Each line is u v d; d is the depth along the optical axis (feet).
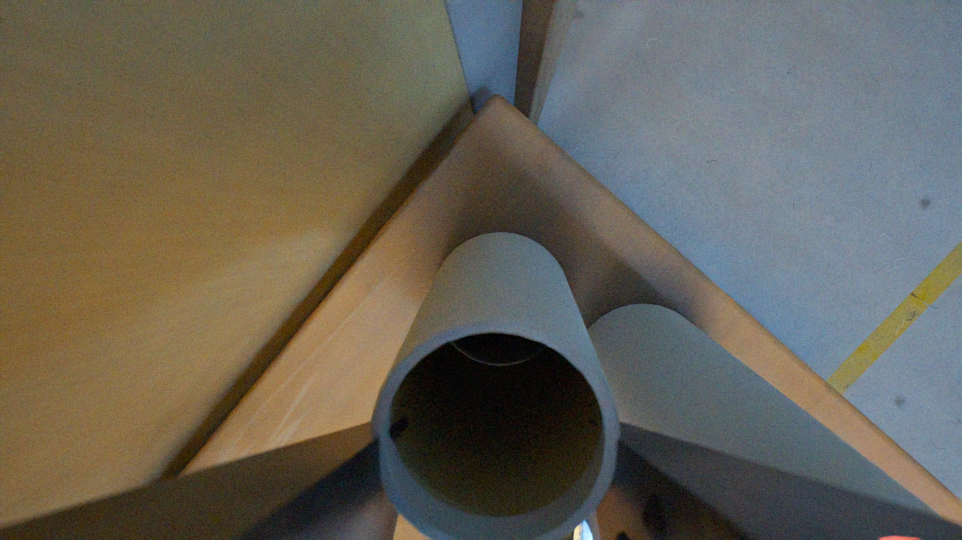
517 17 0.752
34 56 0.210
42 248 0.291
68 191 0.277
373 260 0.869
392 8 0.433
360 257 0.873
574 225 0.855
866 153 3.516
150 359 0.535
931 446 3.738
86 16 0.216
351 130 0.548
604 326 0.826
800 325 3.660
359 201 0.773
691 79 3.487
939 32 3.418
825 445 0.391
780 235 3.592
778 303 3.645
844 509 0.165
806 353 3.681
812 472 0.358
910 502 0.323
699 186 3.566
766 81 3.478
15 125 0.224
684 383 0.544
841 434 0.885
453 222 0.859
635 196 3.584
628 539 0.270
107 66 0.242
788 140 3.518
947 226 3.559
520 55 0.952
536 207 0.853
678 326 0.727
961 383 3.681
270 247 0.596
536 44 0.841
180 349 0.588
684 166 3.553
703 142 3.532
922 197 3.541
